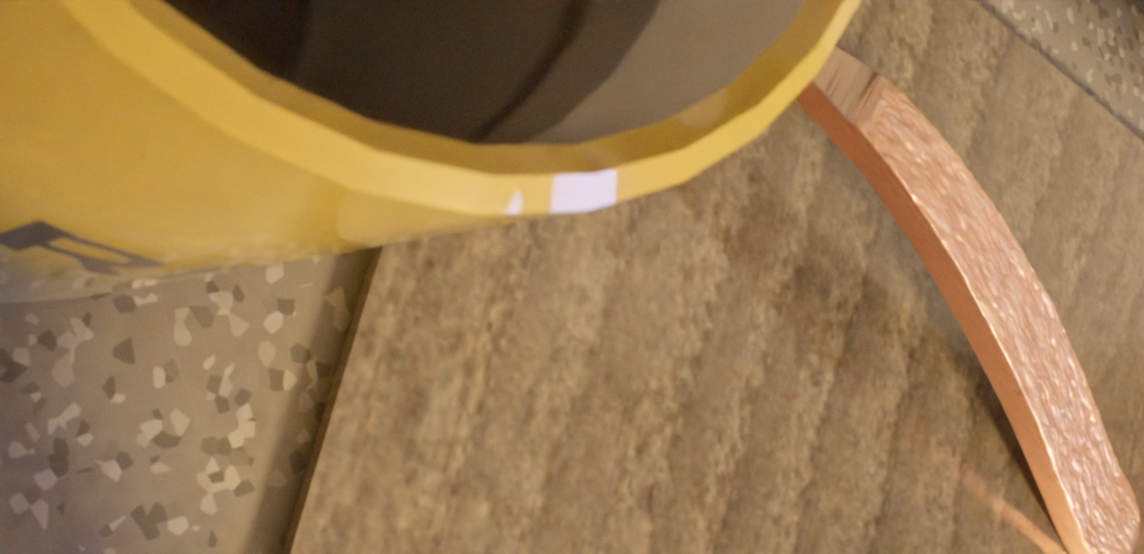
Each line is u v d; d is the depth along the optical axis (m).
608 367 0.213
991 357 0.241
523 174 0.091
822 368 0.240
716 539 0.223
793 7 0.110
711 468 0.223
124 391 0.173
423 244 0.197
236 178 0.088
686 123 0.100
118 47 0.077
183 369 0.178
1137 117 0.311
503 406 0.202
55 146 0.094
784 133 0.239
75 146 0.092
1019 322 0.242
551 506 0.205
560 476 0.207
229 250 0.111
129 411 0.173
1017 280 0.241
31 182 0.102
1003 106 0.276
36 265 0.128
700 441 0.222
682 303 0.223
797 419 0.235
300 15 0.184
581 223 0.213
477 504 0.198
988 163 0.271
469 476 0.198
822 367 0.240
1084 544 0.271
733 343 0.228
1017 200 0.276
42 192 0.103
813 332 0.239
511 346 0.204
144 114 0.083
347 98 0.165
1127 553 0.280
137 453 0.173
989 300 0.235
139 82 0.079
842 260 0.245
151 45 0.077
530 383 0.205
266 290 0.186
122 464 0.172
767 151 0.237
